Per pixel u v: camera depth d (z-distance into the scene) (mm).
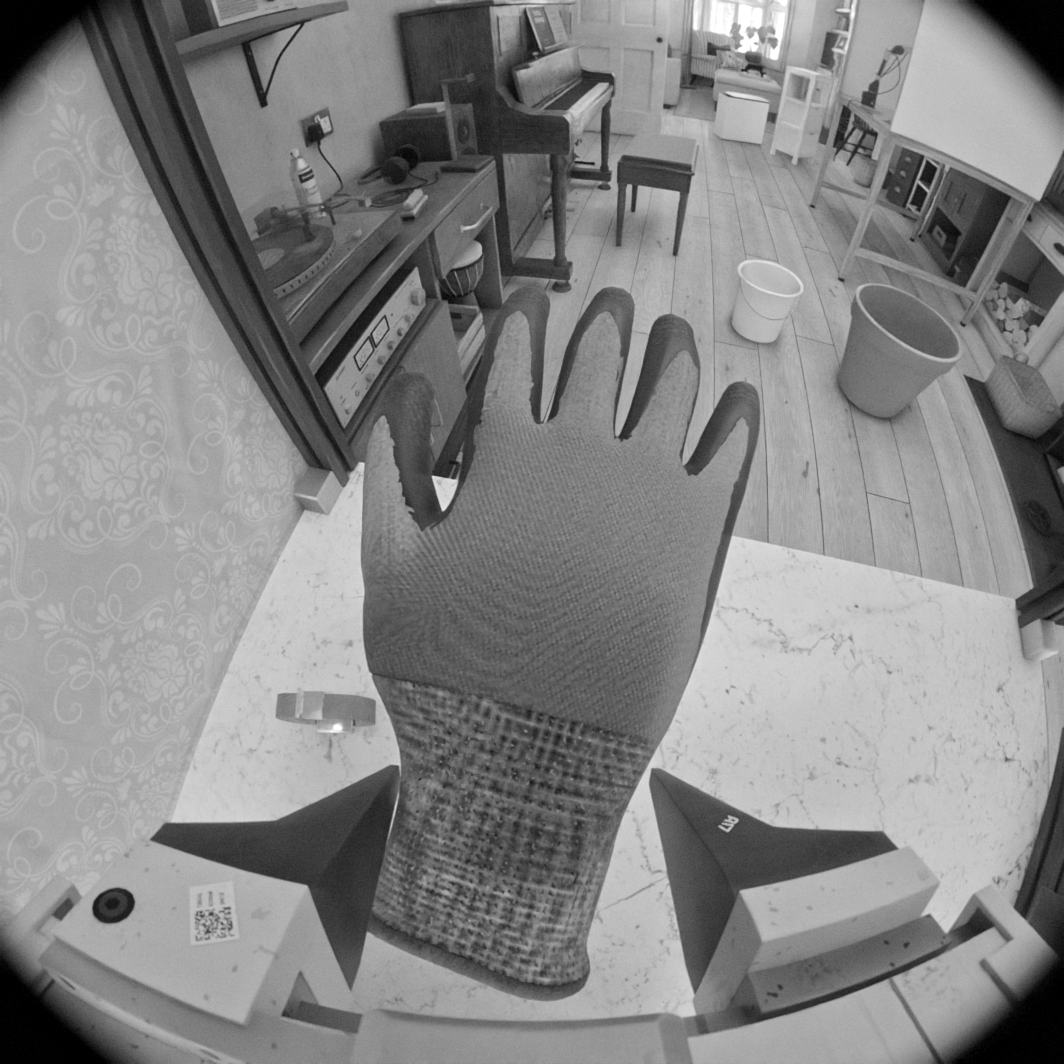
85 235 145
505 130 1406
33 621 161
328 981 58
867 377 1455
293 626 343
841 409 1590
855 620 320
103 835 196
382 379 994
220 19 462
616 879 245
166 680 261
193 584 281
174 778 267
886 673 296
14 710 146
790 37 4106
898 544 1288
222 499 297
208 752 290
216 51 595
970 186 1795
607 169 2556
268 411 325
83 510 188
